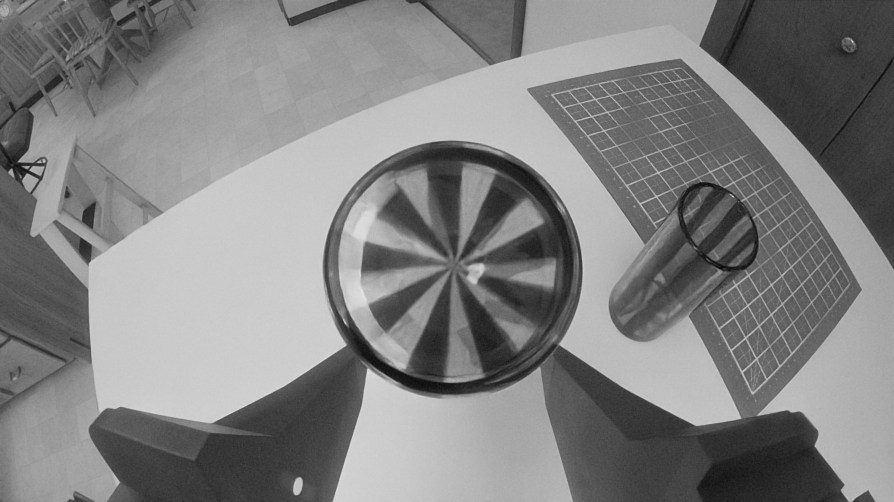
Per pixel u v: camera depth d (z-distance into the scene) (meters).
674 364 0.310
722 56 0.634
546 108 0.454
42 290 0.897
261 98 1.674
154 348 0.323
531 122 0.446
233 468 0.051
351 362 0.105
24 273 0.816
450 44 1.803
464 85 0.480
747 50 0.577
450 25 1.892
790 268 0.344
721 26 0.586
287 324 0.338
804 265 0.345
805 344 0.301
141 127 1.676
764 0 0.476
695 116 0.455
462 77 0.488
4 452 0.800
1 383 0.741
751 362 0.300
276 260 0.369
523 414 0.299
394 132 0.443
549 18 1.109
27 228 0.883
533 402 0.303
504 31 1.862
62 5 1.400
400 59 1.752
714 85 0.499
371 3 2.073
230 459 0.051
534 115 0.452
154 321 0.337
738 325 0.319
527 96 0.469
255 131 1.564
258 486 0.057
